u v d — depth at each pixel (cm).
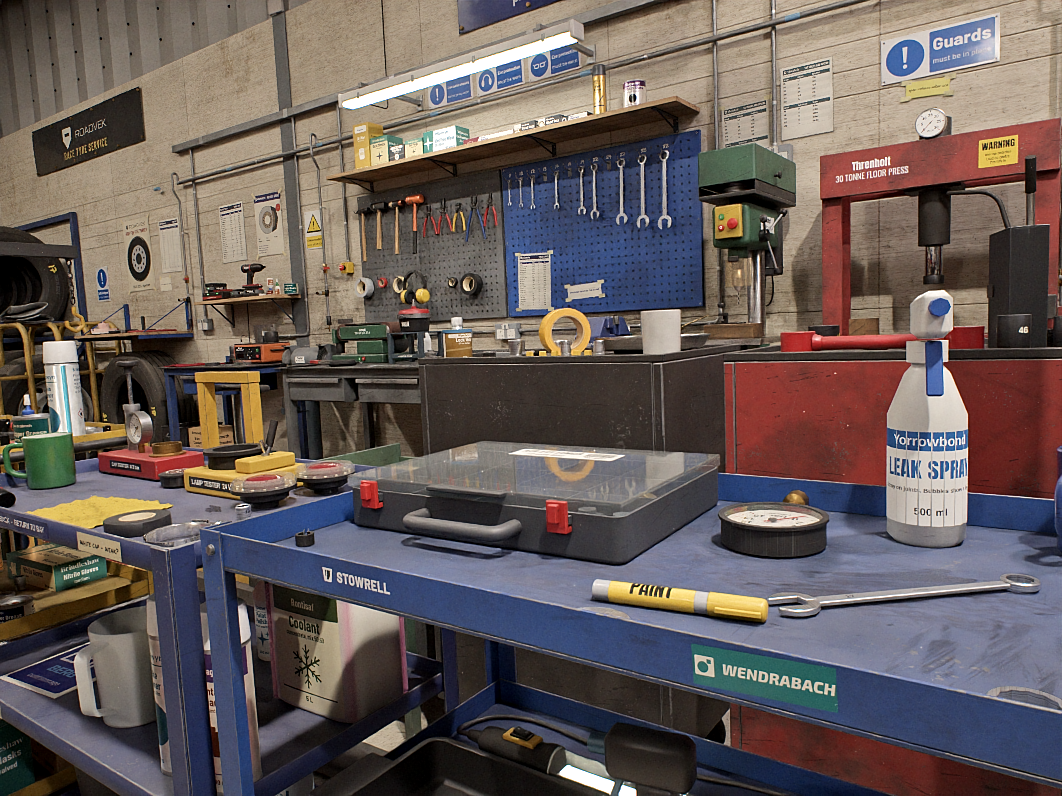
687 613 59.0
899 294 306.9
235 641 81.2
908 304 305.4
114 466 149.1
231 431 553.3
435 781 97.9
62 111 692.3
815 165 320.2
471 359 172.4
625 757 57.8
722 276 348.9
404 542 82.4
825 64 313.2
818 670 42.4
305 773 100.1
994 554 69.5
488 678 117.3
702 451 162.0
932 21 290.2
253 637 147.2
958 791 122.7
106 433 169.6
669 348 155.0
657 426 147.0
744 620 57.1
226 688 78.1
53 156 708.4
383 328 439.9
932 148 262.7
